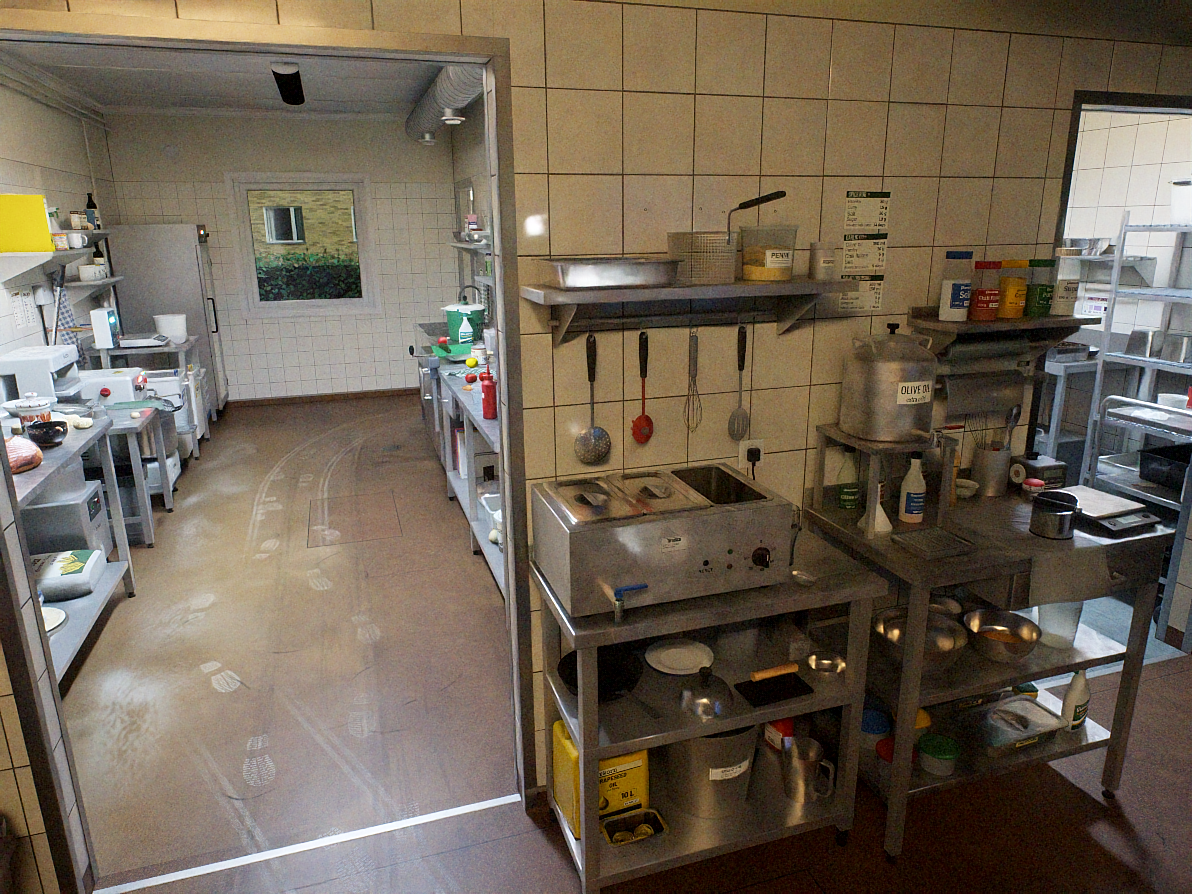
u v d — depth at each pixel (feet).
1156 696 9.852
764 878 7.190
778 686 7.086
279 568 13.849
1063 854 7.421
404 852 7.537
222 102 22.822
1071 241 17.077
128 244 22.228
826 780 7.817
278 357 26.329
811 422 7.918
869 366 7.104
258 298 25.963
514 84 6.255
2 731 6.275
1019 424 8.779
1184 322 15.959
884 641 7.443
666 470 7.271
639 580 6.164
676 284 6.521
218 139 24.247
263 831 7.819
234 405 26.277
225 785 8.471
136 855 7.538
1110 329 15.748
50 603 11.212
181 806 8.171
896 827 7.210
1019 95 7.720
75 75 18.581
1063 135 7.997
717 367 7.438
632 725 6.624
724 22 6.648
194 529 15.691
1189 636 10.744
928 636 7.811
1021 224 8.111
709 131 6.843
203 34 5.531
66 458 10.106
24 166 16.734
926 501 8.193
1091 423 16.262
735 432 7.675
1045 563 6.851
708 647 7.826
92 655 11.090
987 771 7.591
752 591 6.605
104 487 14.385
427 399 18.736
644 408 7.040
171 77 18.965
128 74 18.536
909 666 6.788
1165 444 16.563
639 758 7.121
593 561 5.996
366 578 13.415
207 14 5.514
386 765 8.756
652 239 6.926
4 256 14.681
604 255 6.830
